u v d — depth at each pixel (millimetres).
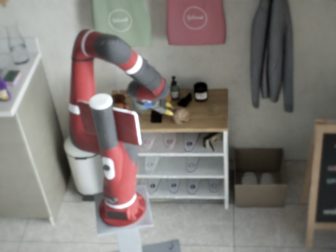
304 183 2971
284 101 2787
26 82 2744
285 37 2601
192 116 2835
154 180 3232
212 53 2851
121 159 2180
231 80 2954
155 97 2402
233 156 3330
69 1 2726
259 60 2659
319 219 2807
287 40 2592
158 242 3022
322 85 2921
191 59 2888
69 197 3338
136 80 2229
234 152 3223
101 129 2047
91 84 2213
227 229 3047
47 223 3196
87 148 2253
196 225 3088
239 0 2636
